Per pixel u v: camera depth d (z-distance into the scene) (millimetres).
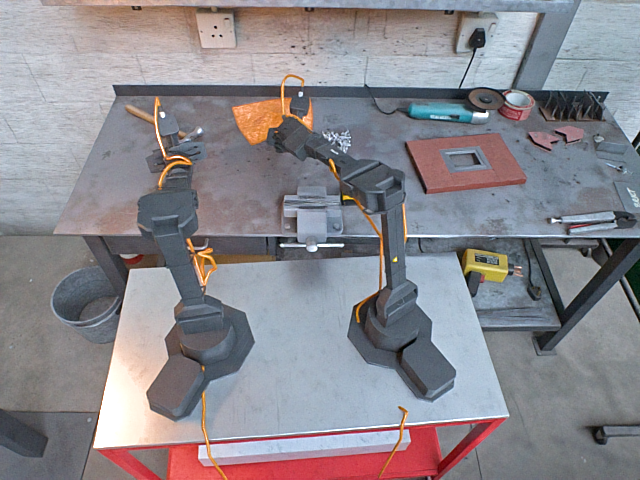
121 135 1496
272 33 1506
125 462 1061
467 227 1276
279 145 1195
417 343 1060
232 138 1496
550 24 1451
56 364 1894
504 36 1521
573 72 1627
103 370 1883
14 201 2121
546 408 1820
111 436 968
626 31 1505
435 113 1535
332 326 1144
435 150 1442
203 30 1451
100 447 954
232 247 1378
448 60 1588
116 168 1397
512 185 1385
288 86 1612
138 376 1052
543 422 1786
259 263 1260
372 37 1522
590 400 1843
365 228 1266
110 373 1055
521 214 1311
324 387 1046
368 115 1588
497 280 1911
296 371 1068
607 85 1668
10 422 1477
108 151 1445
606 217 1287
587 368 1930
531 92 1638
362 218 1289
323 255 1999
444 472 1461
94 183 1355
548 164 1449
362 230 1261
